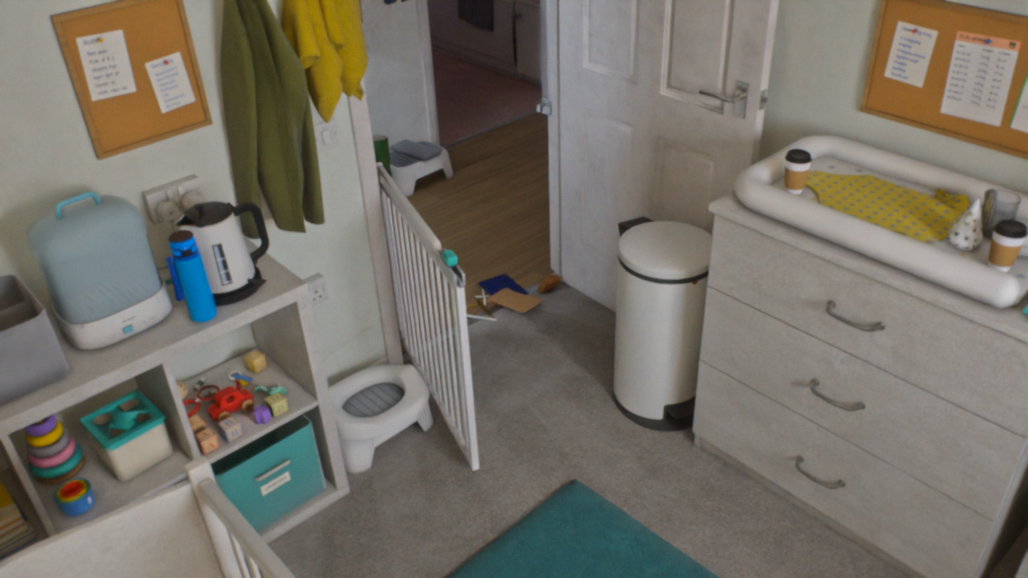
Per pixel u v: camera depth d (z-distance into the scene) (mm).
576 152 3174
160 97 2137
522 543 2450
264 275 2261
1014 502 2095
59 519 2085
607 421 2868
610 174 3080
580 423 2865
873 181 2257
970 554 2097
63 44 1939
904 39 2216
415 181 4389
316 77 2308
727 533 2464
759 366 2377
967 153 2226
